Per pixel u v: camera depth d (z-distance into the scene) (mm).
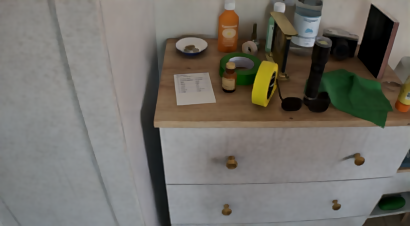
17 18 488
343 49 1044
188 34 1165
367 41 1026
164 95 913
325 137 887
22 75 564
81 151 699
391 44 915
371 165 976
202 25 1143
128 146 718
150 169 1042
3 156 714
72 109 621
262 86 806
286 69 1023
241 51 1103
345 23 1131
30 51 532
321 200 1091
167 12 1108
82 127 652
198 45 1112
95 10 482
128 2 692
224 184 1016
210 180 1000
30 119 636
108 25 543
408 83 813
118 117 636
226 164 912
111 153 692
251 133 872
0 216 893
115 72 601
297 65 1043
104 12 514
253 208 1107
